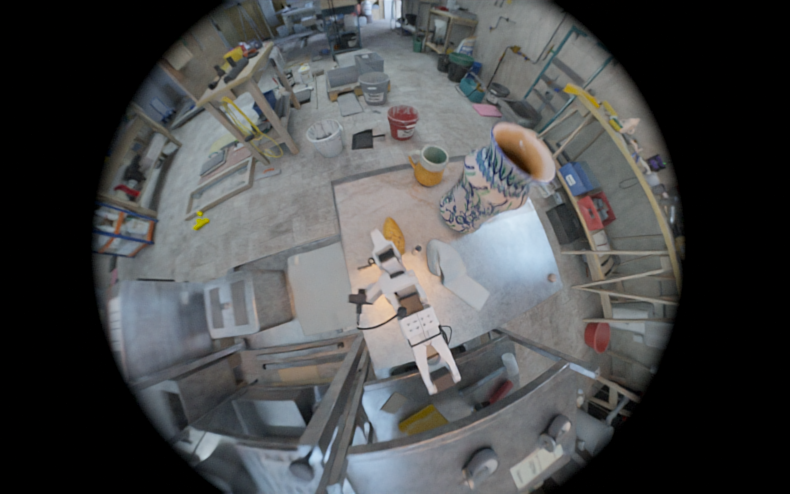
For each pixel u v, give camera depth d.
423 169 0.390
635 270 0.625
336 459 0.208
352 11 1.179
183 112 1.558
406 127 1.074
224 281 0.646
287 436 0.579
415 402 0.496
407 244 0.412
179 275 0.963
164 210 1.143
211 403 0.465
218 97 0.509
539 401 0.242
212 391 0.509
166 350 0.400
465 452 0.218
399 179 0.458
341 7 1.092
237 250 1.029
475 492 0.173
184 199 1.166
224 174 1.176
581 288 0.902
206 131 1.462
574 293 0.951
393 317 0.189
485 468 0.179
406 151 1.229
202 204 1.139
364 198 0.442
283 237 1.054
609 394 0.548
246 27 2.196
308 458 0.120
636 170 0.348
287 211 1.101
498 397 0.462
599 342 0.779
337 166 1.192
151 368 0.294
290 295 0.921
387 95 1.452
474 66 1.404
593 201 0.744
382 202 0.439
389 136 1.273
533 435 0.215
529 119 1.040
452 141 1.272
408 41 2.093
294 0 1.829
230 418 0.512
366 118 1.339
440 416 0.473
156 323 0.399
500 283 0.387
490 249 0.410
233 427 0.492
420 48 1.776
